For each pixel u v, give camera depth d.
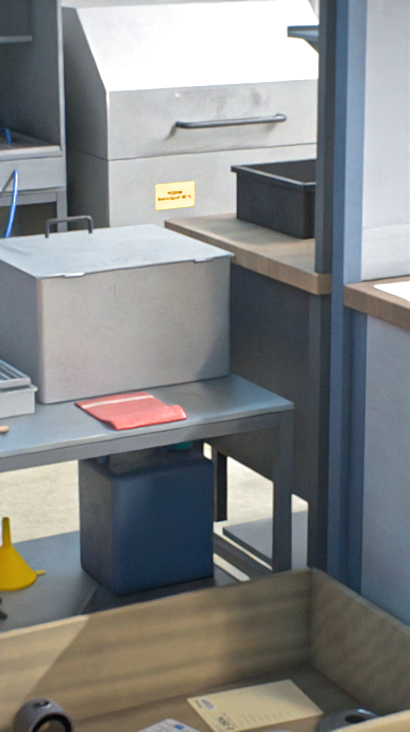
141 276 3.290
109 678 3.057
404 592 3.138
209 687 3.169
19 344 3.315
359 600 3.079
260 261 3.409
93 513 3.466
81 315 3.248
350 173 3.093
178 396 3.310
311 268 3.278
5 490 4.645
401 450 3.083
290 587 3.204
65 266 3.266
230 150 5.052
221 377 3.439
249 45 5.095
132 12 4.992
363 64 3.050
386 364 3.090
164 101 4.903
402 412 3.064
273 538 3.348
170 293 3.330
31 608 3.385
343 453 3.238
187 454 3.482
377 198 3.145
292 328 3.460
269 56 5.102
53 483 4.698
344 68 3.045
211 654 3.153
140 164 4.919
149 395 3.293
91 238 3.529
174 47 4.983
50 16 4.818
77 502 4.551
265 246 3.483
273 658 3.225
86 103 4.944
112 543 3.402
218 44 5.052
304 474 3.496
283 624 3.217
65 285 3.216
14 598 3.433
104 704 3.065
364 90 3.065
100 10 4.951
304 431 3.473
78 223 5.116
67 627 2.989
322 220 3.199
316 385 3.318
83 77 4.938
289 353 3.485
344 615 3.124
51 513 4.471
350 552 3.288
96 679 3.044
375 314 3.062
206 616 3.127
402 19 3.077
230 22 5.115
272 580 3.180
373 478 3.180
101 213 4.958
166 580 3.470
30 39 4.948
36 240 3.511
